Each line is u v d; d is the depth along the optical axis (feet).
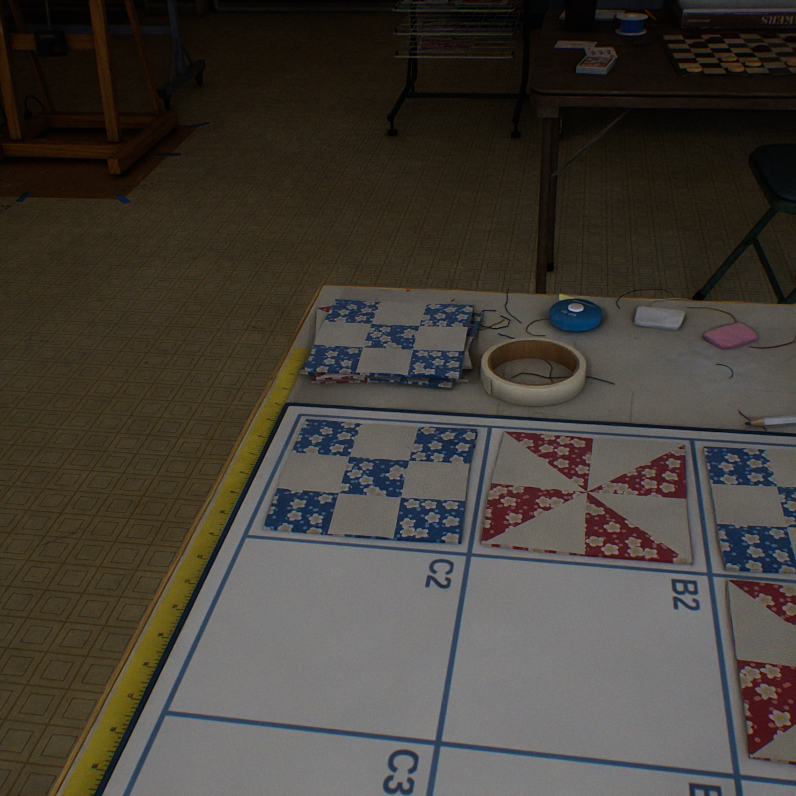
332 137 13.539
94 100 15.458
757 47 7.190
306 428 2.720
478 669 1.989
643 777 1.767
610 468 2.523
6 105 12.824
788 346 3.107
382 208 11.312
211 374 8.317
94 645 5.766
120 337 8.915
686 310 3.329
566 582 2.191
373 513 2.400
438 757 1.816
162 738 1.871
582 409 2.844
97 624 5.908
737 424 2.755
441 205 11.332
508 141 13.161
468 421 2.738
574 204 11.230
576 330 3.213
